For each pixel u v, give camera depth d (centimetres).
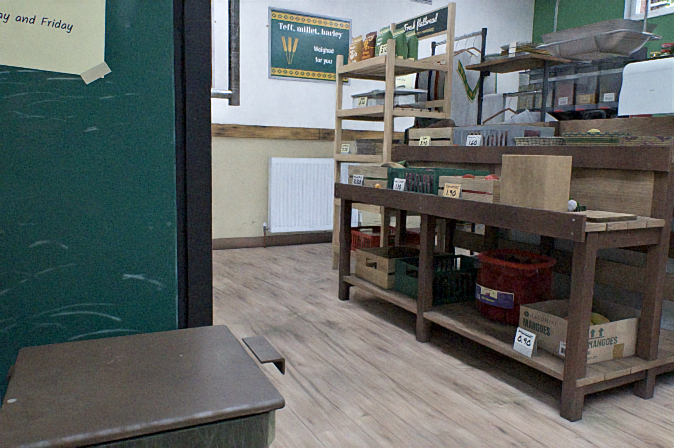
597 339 173.1
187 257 99.7
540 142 221.6
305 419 160.4
